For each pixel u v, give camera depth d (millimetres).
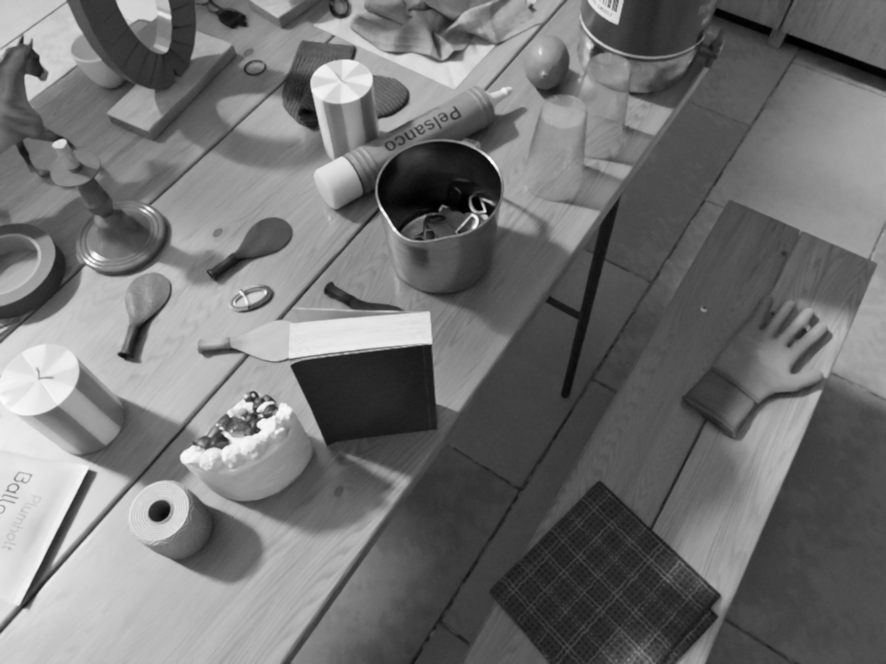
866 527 1403
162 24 894
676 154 1889
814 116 1943
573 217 831
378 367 577
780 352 1050
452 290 776
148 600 635
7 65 768
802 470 1463
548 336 1632
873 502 1427
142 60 870
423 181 792
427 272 744
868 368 1571
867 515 1415
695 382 1052
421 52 966
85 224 834
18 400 624
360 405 638
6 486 668
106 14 797
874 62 1926
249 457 602
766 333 1066
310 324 563
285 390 732
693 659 872
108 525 669
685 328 1097
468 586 1369
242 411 625
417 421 683
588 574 915
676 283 1692
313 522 665
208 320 776
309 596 633
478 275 777
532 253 808
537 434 1516
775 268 1146
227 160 889
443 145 751
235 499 674
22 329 777
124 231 803
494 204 765
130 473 693
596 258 1109
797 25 1970
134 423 719
